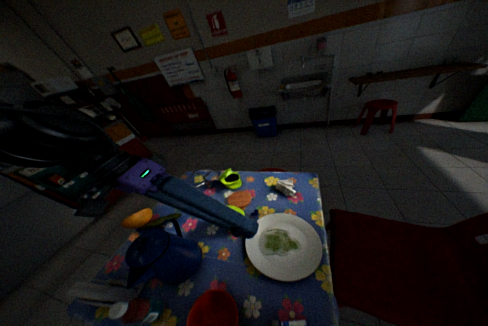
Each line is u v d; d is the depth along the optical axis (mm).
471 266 550
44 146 188
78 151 213
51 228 1402
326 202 1335
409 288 557
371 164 1603
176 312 408
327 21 1612
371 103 1921
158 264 391
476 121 1861
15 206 1232
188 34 1955
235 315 377
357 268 624
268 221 563
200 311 386
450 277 563
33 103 188
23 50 2613
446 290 540
